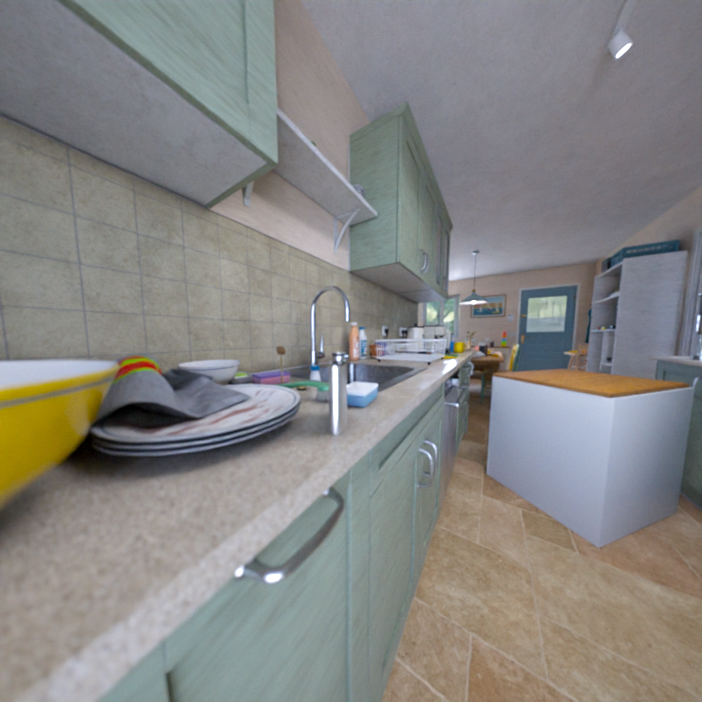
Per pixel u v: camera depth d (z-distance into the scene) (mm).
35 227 433
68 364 248
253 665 237
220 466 246
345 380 339
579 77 1250
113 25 292
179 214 627
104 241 510
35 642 105
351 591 394
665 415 1193
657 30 1058
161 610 125
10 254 412
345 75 1239
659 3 972
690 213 2263
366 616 452
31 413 132
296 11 947
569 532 1204
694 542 1145
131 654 115
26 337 430
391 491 540
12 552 148
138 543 155
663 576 982
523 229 3021
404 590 702
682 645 763
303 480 222
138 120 410
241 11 437
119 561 142
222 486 213
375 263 1260
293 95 954
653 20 1024
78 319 483
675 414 1225
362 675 450
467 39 1089
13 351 420
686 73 1231
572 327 4619
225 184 583
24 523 171
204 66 381
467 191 2229
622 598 900
